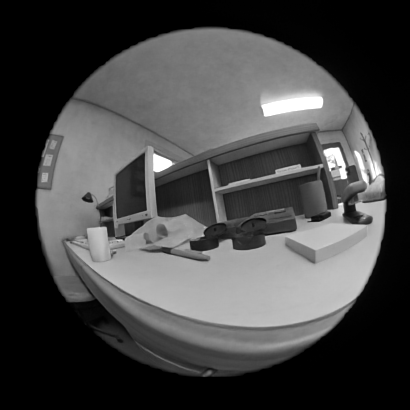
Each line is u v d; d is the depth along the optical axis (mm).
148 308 58
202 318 50
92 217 1045
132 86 1040
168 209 769
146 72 907
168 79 1121
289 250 126
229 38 559
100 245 167
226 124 2261
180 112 1781
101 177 1203
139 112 1544
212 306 60
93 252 157
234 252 169
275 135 432
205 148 3071
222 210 583
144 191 532
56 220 631
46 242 430
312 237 108
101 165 1208
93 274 100
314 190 301
